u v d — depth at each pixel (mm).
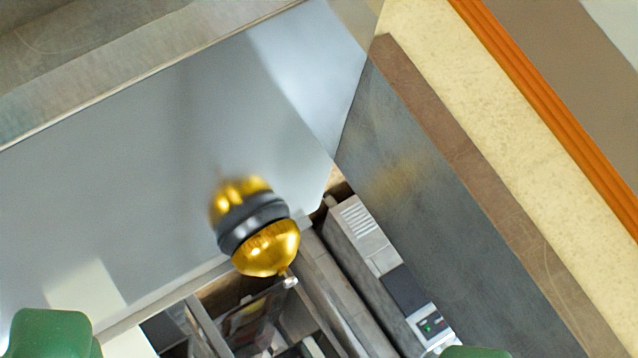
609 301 767
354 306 5127
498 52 845
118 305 992
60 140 630
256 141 839
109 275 901
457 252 859
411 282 4808
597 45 972
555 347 780
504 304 826
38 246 749
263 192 963
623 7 1000
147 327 3047
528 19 973
